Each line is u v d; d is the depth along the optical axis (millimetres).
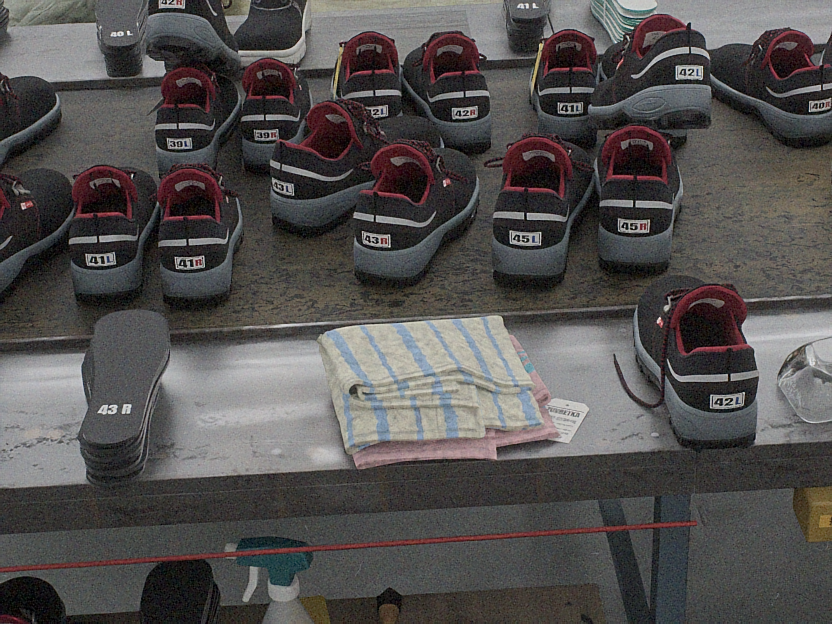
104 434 1845
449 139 2541
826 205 2390
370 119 2369
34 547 3025
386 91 2526
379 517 3069
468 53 2597
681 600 2298
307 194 2321
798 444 1905
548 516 3057
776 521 3025
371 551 2987
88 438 1840
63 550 3015
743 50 2694
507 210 2168
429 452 1883
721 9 3049
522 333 2121
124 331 2029
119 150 2617
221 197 2223
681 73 2237
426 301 2196
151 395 1934
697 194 2431
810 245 2293
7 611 2184
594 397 1994
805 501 1931
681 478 1919
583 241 2322
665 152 2249
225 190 2248
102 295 2192
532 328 2131
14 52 2975
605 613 2828
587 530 1921
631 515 3052
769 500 3077
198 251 2150
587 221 2371
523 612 2278
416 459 1879
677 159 2531
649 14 2874
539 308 2172
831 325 2116
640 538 2995
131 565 2974
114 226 2163
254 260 2304
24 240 2255
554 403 1984
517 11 2902
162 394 2028
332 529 3043
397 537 3018
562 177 2242
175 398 2019
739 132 2605
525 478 1907
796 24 2976
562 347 2091
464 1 3513
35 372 2078
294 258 2305
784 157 2526
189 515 1906
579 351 2082
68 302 2222
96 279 2180
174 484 1885
